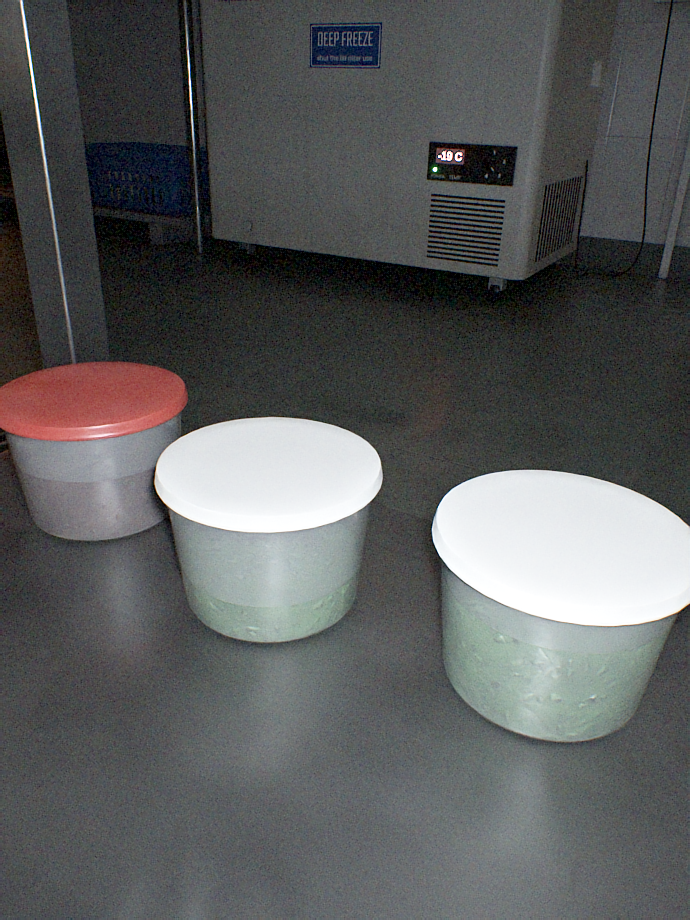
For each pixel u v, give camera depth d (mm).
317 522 337
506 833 283
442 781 304
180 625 388
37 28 466
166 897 257
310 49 1920
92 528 449
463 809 292
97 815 285
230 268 2272
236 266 2301
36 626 384
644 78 2166
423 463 1086
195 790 296
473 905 258
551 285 2190
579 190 2158
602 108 2248
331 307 1884
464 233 1901
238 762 309
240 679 353
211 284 2073
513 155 1766
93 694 342
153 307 1831
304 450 390
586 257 2433
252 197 2176
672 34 2094
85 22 3062
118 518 451
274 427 416
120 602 404
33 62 470
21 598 405
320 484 356
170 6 2841
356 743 320
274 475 363
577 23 1749
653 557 307
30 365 1420
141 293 1955
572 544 314
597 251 2409
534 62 1674
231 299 1927
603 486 364
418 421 1229
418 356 1543
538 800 297
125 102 3114
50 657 363
